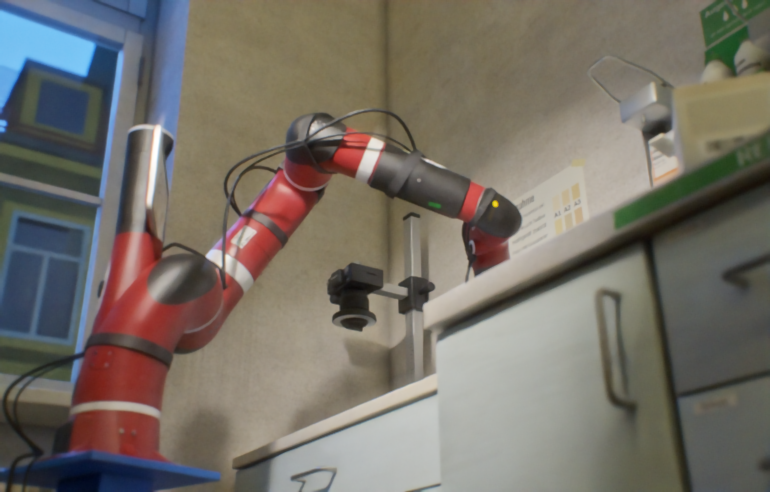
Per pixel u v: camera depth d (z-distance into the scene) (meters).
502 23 2.444
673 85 1.850
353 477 1.658
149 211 1.429
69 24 2.705
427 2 2.839
